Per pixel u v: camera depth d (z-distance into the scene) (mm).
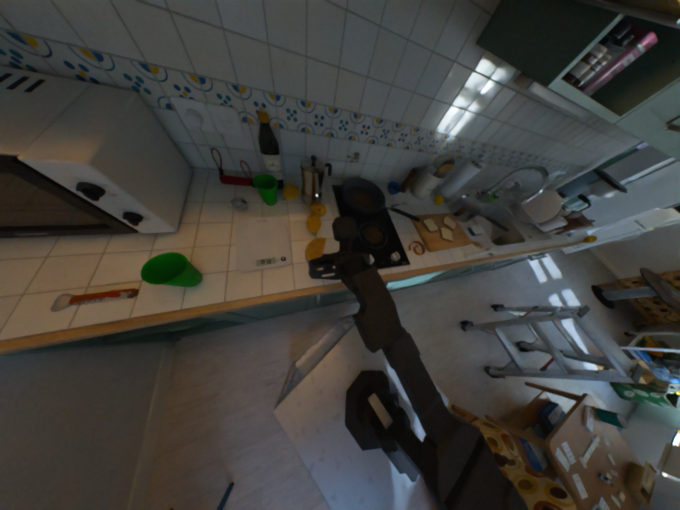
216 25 369
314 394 517
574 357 1250
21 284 362
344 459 467
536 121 814
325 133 631
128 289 397
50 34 333
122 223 416
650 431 1511
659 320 2337
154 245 470
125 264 431
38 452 476
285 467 900
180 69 412
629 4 261
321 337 1135
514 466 765
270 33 395
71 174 295
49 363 513
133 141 378
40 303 357
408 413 562
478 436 215
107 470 627
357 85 523
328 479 441
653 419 1592
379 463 483
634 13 263
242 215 593
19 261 379
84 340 565
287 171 740
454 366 1433
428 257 756
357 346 617
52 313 355
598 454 1009
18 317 339
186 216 535
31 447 465
